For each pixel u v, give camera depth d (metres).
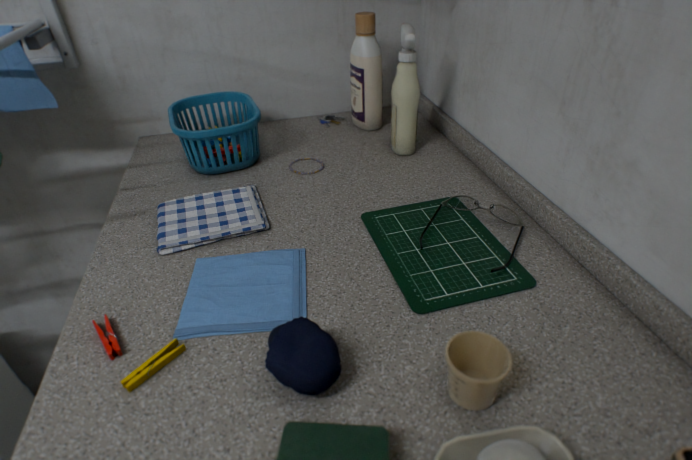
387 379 0.464
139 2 0.888
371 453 0.368
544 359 0.476
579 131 0.585
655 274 0.504
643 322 0.511
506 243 0.646
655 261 0.501
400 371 0.471
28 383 1.393
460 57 0.873
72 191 1.076
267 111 1.076
